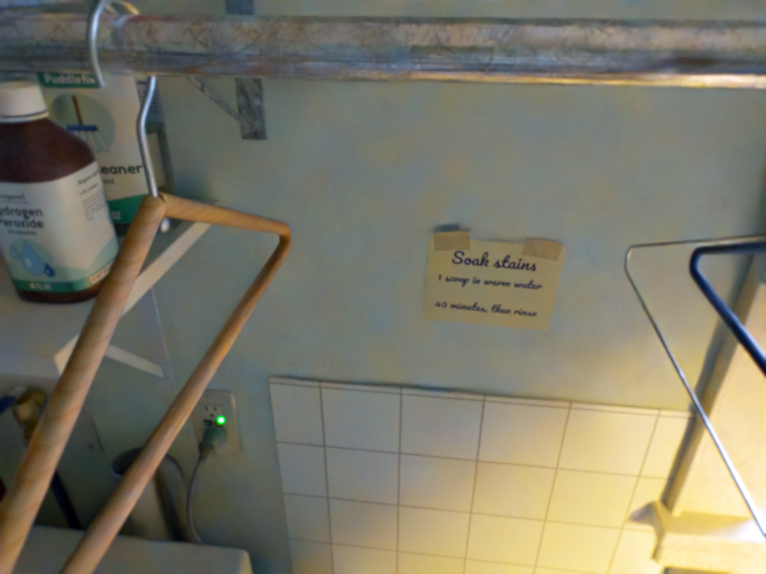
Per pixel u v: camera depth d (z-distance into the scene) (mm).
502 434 755
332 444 804
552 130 559
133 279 257
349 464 820
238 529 938
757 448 695
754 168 553
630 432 726
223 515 925
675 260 610
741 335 389
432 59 222
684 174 564
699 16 496
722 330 644
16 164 387
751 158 549
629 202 585
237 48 229
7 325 416
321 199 627
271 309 709
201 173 630
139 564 761
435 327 691
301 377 758
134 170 509
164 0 545
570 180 581
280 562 968
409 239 637
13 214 403
